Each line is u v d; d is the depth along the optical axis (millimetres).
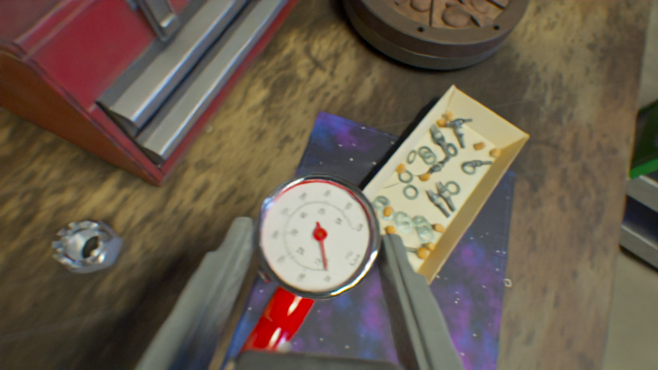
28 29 191
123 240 365
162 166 374
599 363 359
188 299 114
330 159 420
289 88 457
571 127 471
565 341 365
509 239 402
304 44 487
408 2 449
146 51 280
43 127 394
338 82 467
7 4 177
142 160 337
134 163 328
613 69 518
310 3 518
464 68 495
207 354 104
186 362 93
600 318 377
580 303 381
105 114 268
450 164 431
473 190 419
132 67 273
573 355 360
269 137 426
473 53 449
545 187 433
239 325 342
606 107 489
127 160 327
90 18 221
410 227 394
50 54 208
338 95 459
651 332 1286
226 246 145
